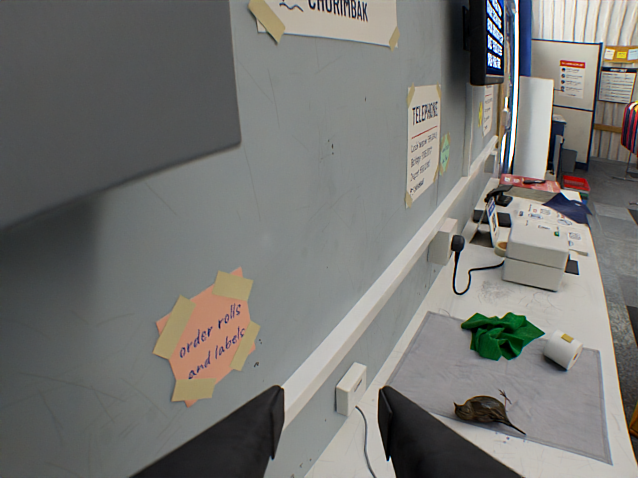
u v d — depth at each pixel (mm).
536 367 643
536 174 3525
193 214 242
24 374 153
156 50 92
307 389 381
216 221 262
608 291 2265
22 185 69
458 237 819
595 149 6013
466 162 1031
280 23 271
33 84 66
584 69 4651
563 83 4934
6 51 59
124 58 84
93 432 192
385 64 459
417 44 554
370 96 437
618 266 2557
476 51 685
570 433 488
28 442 155
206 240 257
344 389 504
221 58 113
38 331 159
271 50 273
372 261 539
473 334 759
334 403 524
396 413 107
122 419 212
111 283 197
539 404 559
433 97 668
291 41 291
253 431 93
